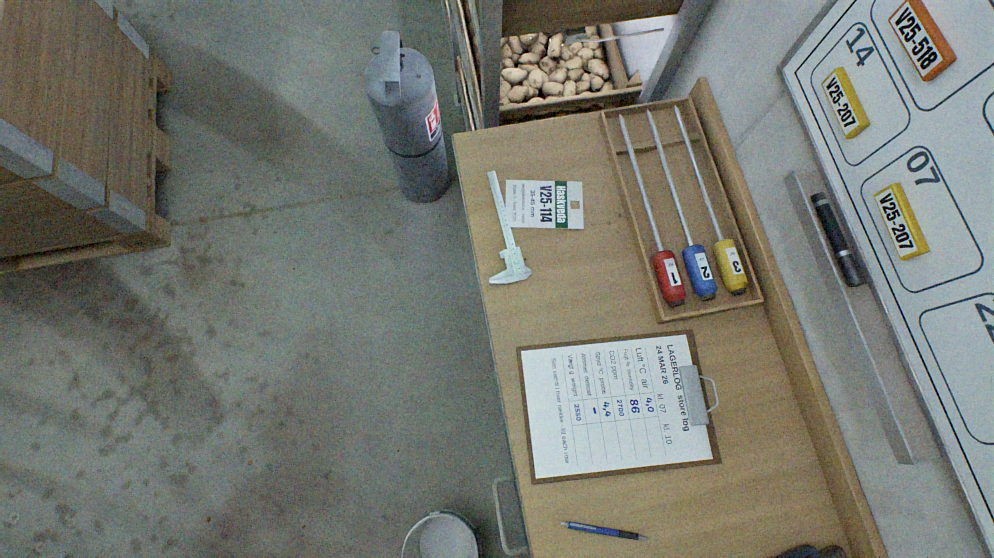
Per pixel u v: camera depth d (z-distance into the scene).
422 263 1.897
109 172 1.627
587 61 1.400
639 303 0.930
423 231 1.936
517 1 0.907
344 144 2.047
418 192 1.902
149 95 1.938
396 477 1.669
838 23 0.659
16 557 1.583
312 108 2.097
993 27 0.482
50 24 1.482
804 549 0.787
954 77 0.526
